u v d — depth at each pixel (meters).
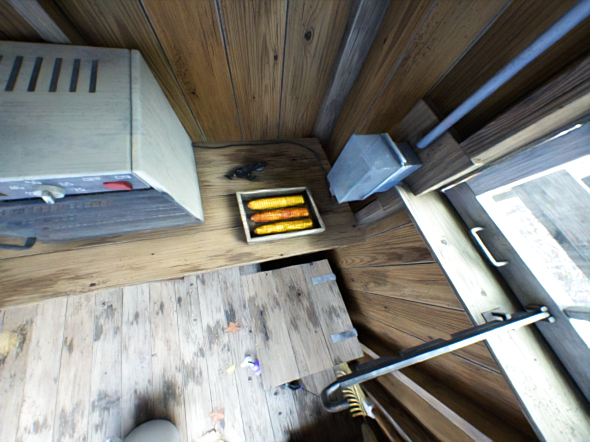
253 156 0.644
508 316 0.278
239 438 0.962
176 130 0.470
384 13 0.409
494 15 0.255
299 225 0.522
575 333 0.261
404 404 0.729
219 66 0.472
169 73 0.465
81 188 0.269
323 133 0.747
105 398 0.943
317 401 1.073
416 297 0.525
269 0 0.375
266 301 0.784
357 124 0.584
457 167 0.287
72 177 0.244
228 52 0.447
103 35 0.377
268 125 0.691
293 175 0.640
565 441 0.243
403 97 0.413
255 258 0.507
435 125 0.302
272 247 0.526
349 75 0.530
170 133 0.418
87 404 0.926
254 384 1.059
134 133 0.280
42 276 0.416
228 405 1.006
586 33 0.196
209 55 0.445
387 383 0.821
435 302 0.467
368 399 0.763
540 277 0.286
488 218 0.325
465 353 0.423
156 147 0.324
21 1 0.288
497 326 0.265
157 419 0.943
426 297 0.491
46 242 0.413
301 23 0.420
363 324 0.908
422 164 0.338
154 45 0.408
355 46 0.460
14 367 0.936
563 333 0.272
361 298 0.859
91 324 1.051
